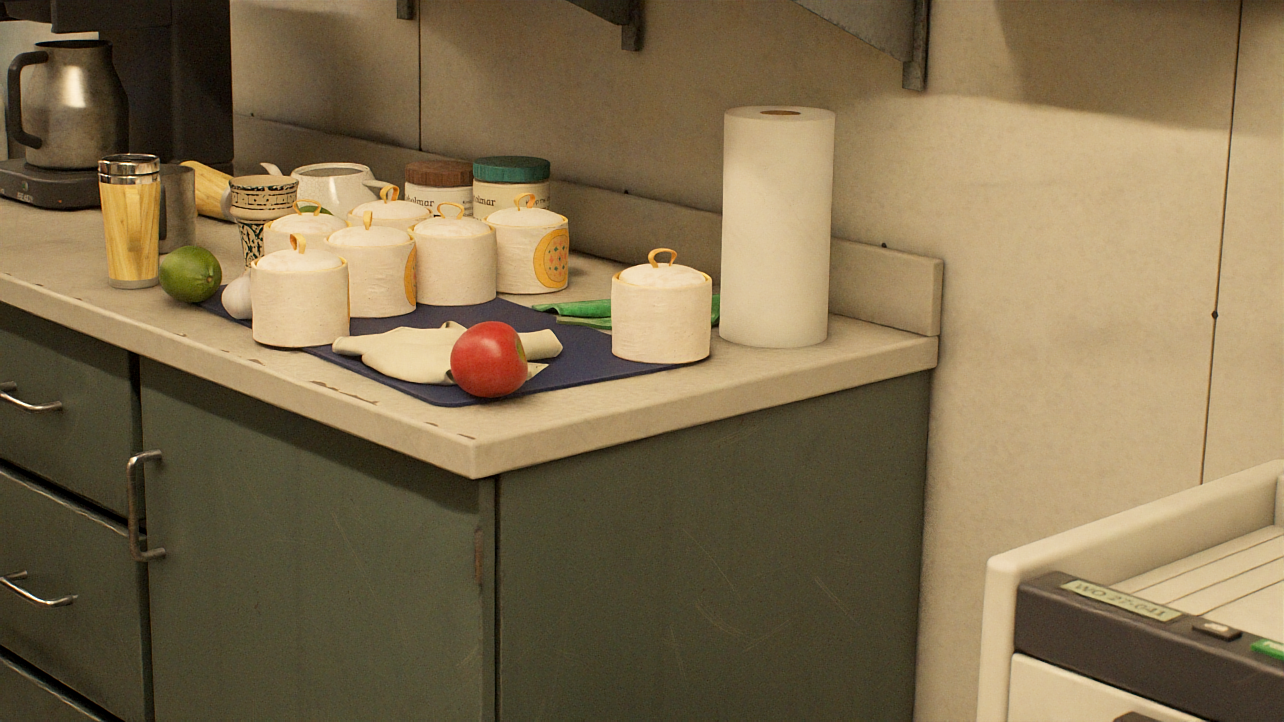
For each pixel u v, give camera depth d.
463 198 2.603
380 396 1.985
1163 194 2.031
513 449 1.882
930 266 2.226
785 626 2.191
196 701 2.319
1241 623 1.562
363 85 2.948
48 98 2.855
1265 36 1.925
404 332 2.096
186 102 2.915
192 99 2.920
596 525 1.982
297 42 3.049
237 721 2.260
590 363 2.098
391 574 2.005
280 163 3.088
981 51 2.163
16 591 2.521
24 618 2.603
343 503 2.046
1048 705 1.578
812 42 2.329
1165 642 1.494
